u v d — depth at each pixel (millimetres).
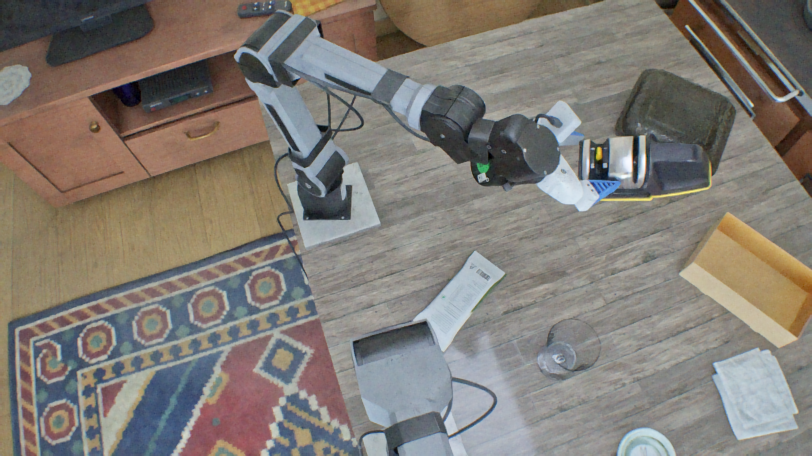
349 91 625
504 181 639
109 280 1829
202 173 2016
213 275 1814
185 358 1685
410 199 1068
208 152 1925
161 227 1917
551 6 2343
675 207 1032
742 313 905
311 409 1596
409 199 1068
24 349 1716
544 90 1180
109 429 1587
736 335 909
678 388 874
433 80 1208
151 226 1921
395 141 1135
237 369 1662
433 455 410
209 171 2019
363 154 1123
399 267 1003
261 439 1562
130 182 1917
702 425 844
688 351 902
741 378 866
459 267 997
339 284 993
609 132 1121
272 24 681
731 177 1057
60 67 1552
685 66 1198
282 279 1796
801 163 1201
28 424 1598
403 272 998
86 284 1826
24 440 1575
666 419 852
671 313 935
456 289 950
